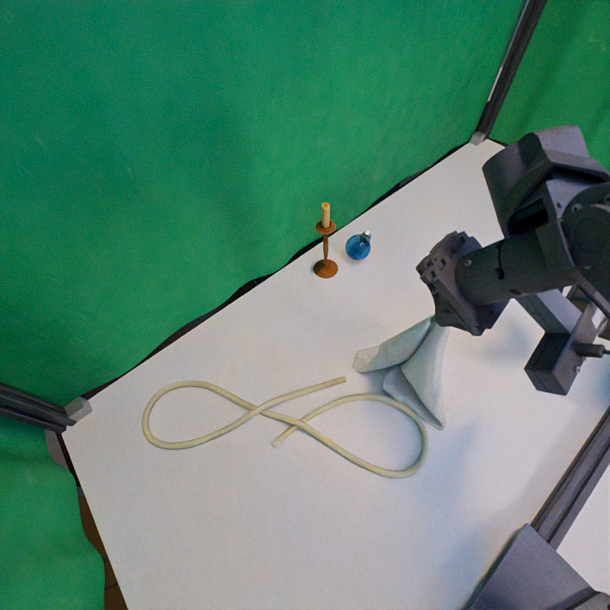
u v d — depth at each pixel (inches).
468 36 27.87
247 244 26.22
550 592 16.62
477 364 24.79
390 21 21.36
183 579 18.47
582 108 32.45
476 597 16.63
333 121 23.55
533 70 33.76
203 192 20.60
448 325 16.60
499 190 10.80
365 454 21.67
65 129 13.99
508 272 11.04
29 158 13.79
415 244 31.55
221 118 18.06
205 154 19.09
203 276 24.86
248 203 23.17
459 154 39.05
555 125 34.80
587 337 11.82
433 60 27.27
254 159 20.91
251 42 16.49
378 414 23.03
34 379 20.88
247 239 25.80
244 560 18.84
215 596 18.03
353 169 28.47
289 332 26.80
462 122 37.22
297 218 28.32
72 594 16.13
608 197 7.26
